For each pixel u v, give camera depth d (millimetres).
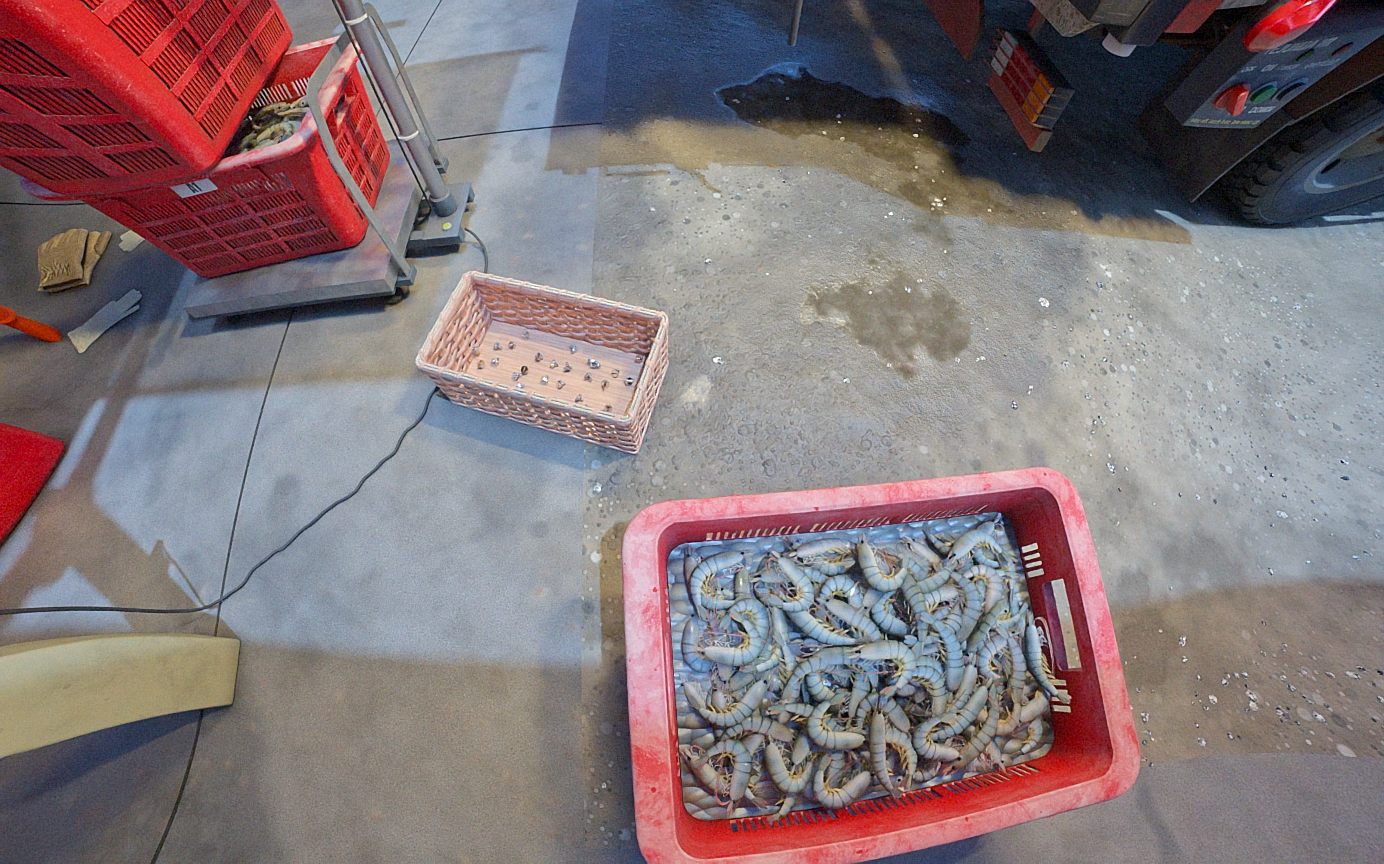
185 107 635
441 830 696
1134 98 1572
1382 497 915
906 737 551
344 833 682
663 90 1444
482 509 925
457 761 745
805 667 587
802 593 620
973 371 1045
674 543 674
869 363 1051
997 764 562
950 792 526
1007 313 1110
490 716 779
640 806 472
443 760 745
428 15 1748
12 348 1091
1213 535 883
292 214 892
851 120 1392
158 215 801
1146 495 925
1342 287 1181
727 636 619
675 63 1512
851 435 985
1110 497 925
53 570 848
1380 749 726
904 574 615
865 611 613
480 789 728
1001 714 565
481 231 1206
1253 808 686
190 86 638
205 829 673
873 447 975
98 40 527
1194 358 1070
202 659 707
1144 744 726
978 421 997
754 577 670
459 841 690
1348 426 990
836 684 614
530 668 813
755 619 627
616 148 1327
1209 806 686
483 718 777
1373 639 795
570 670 813
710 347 1065
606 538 905
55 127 589
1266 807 687
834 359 1054
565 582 873
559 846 694
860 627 601
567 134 1357
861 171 1296
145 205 773
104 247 1243
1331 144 1030
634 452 957
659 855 450
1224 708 745
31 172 645
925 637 569
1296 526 887
